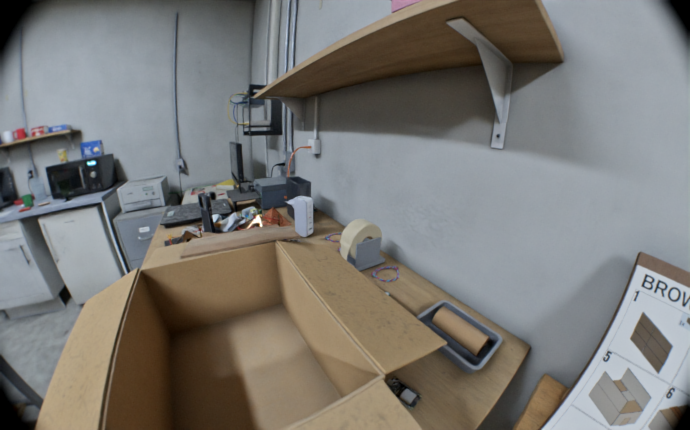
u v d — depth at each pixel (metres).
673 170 0.141
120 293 0.223
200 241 0.393
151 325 0.257
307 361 0.325
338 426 0.133
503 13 0.171
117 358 0.143
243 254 0.370
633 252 0.198
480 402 0.256
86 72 1.055
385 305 0.298
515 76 0.304
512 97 0.320
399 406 0.150
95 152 1.195
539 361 0.330
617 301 0.218
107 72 1.168
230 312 0.388
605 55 0.179
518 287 0.368
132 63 1.269
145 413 0.148
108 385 0.115
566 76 0.236
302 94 0.876
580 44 0.202
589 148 0.237
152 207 1.452
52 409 0.083
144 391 0.167
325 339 0.271
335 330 0.238
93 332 0.167
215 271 0.349
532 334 0.344
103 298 0.222
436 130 0.471
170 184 1.825
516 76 0.303
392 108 0.565
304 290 0.302
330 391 0.279
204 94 1.737
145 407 0.153
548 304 0.318
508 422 0.378
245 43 1.753
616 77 0.177
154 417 0.160
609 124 0.204
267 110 1.535
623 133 0.190
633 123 0.175
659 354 0.120
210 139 1.916
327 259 0.393
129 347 0.174
